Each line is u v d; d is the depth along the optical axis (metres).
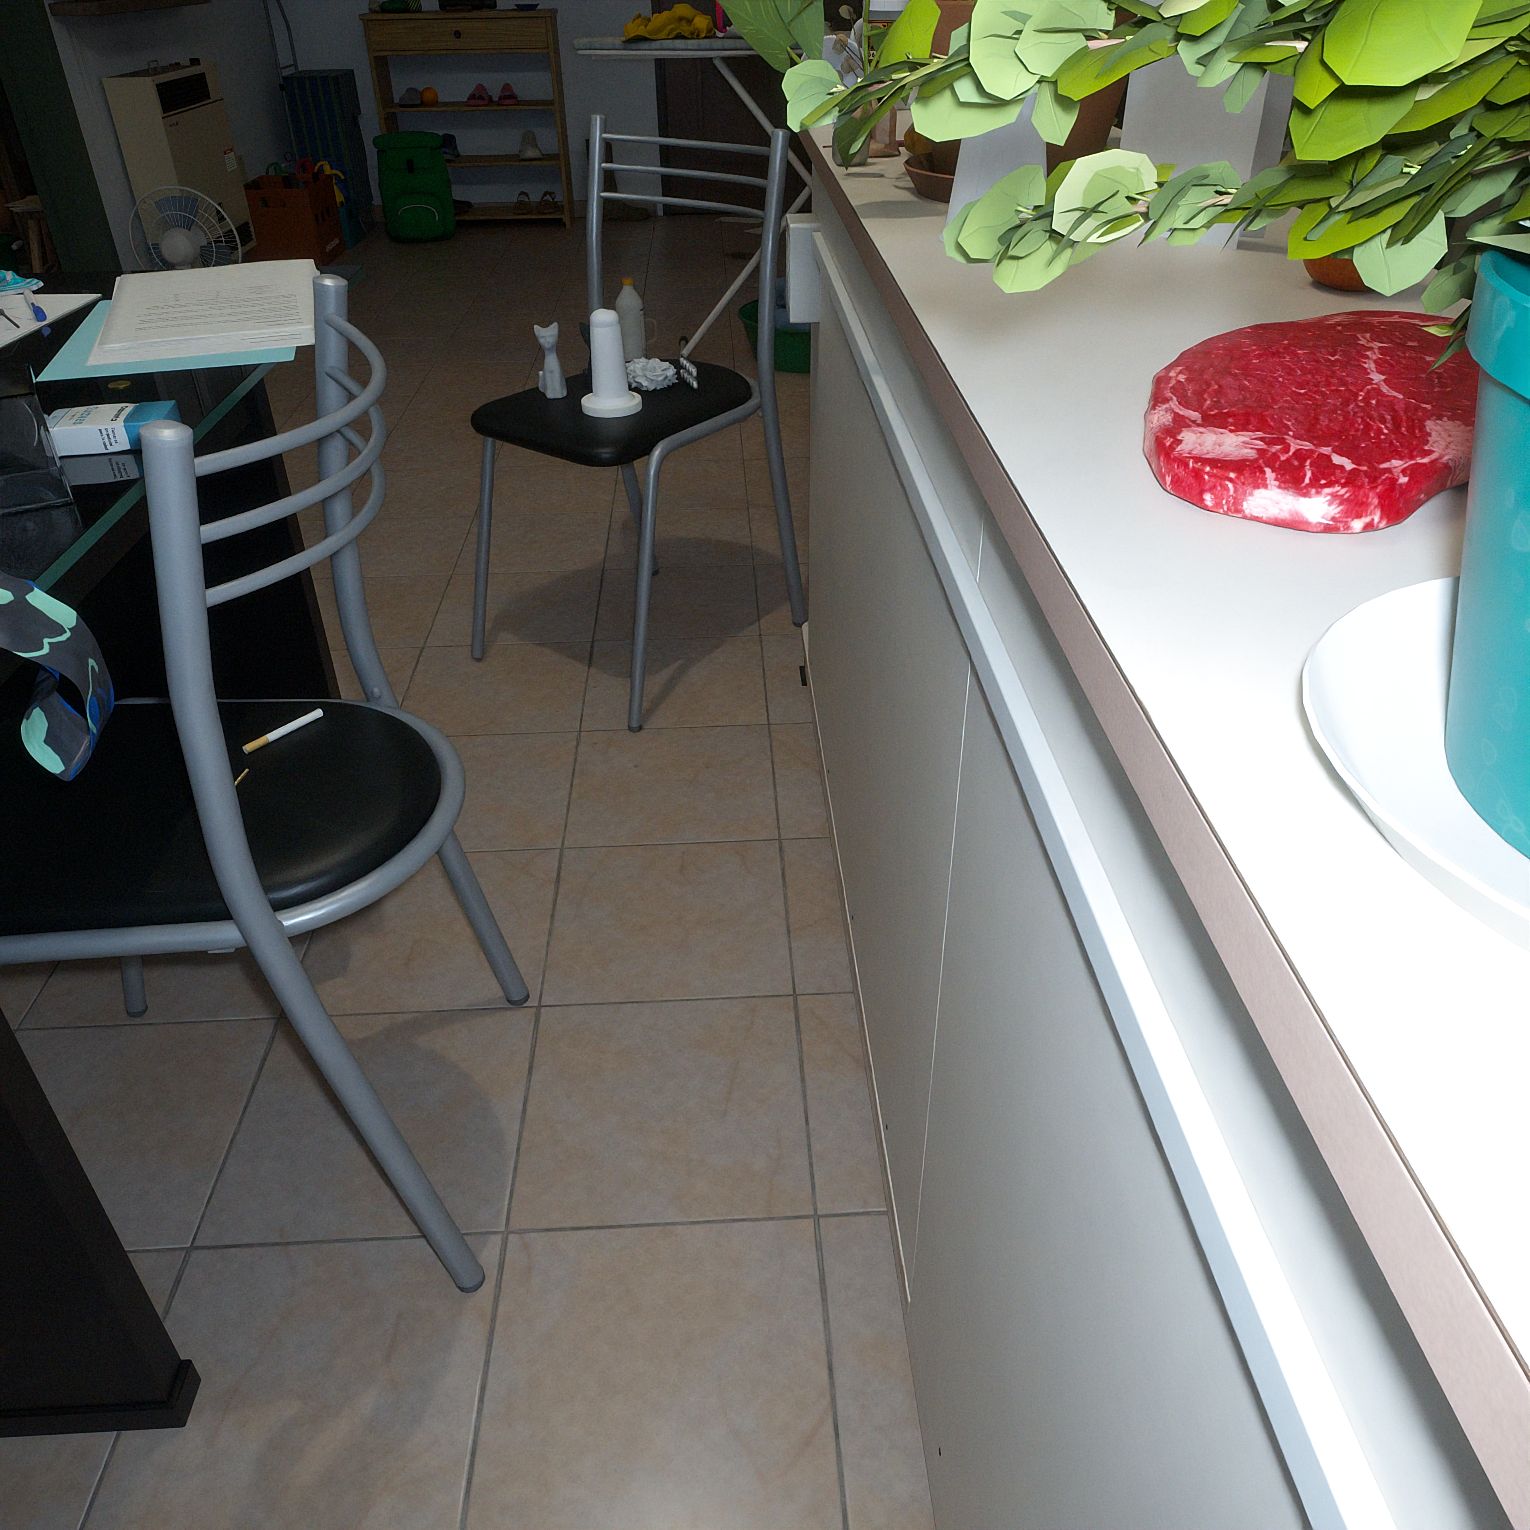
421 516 2.734
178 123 3.930
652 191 5.729
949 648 0.743
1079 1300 0.509
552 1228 1.207
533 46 5.137
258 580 0.792
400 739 1.109
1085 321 0.663
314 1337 1.113
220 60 4.712
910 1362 1.084
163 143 3.848
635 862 1.687
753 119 5.581
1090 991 0.476
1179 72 0.800
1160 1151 0.404
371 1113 1.004
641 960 1.523
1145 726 0.326
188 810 1.015
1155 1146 0.408
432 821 1.030
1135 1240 0.433
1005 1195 0.644
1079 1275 0.507
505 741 1.950
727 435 3.162
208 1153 1.286
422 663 2.168
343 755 1.082
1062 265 0.333
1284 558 0.405
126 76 3.791
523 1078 1.366
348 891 0.955
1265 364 0.532
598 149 1.980
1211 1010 0.356
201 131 4.108
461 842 1.730
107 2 3.539
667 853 1.703
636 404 1.868
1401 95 0.224
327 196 4.971
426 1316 1.129
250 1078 1.371
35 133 3.570
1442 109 0.219
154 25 4.151
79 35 3.645
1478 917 0.253
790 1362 1.088
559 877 1.663
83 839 0.984
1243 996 0.269
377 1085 1.360
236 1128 1.315
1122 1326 0.452
